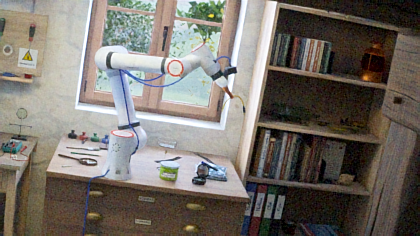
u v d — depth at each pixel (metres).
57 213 2.964
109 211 2.990
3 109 3.530
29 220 3.706
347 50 3.648
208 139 3.706
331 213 3.887
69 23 3.460
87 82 3.720
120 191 2.972
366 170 3.681
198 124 3.740
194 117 3.868
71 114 3.583
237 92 3.660
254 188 3.477
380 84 3.447
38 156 3.617
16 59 3.454
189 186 3.030
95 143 3.487
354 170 3.835
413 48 1.609
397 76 1.682
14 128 3.568
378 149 3.550
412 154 1.602
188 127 3.676
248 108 3.582
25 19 3.407
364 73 3.502
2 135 3.479
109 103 3.790
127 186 2.934
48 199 2.943
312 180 3.552
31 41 3.395
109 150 2.943
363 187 3.657
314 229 3.745
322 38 3.614
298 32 3.591
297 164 3.616
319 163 3.523
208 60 2.854
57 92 3.544
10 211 3.086
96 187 2.954
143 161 3.309
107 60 2.878
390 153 1.737
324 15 3.288
